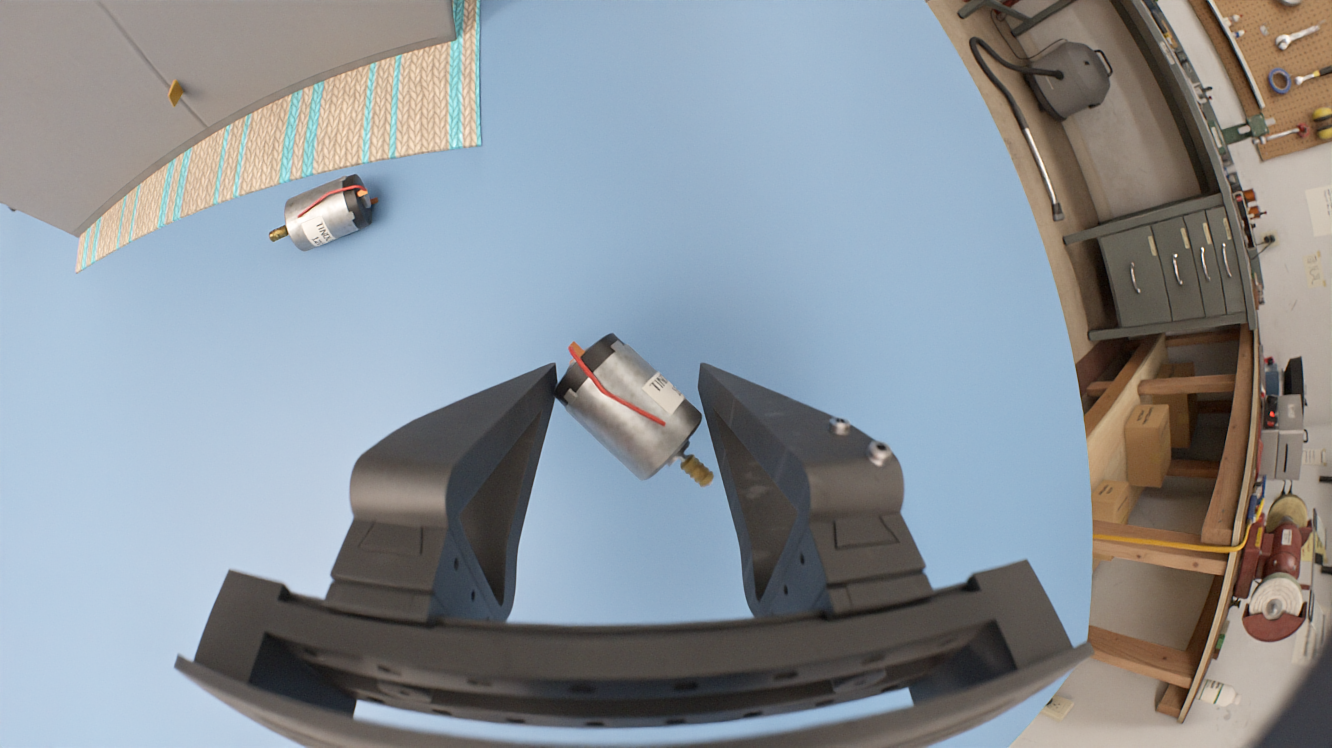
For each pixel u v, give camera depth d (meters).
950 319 0.298
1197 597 0.690
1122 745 0.504
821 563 0.068
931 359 0.290
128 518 0.135
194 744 0.125
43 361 0.102
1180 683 0.450
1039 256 0.345
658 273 0.236
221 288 0.167
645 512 0.228
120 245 0.135
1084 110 1.516
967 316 0.304
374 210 0.194
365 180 0.193
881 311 0.278
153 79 0.088
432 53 0.200
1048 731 0.728
